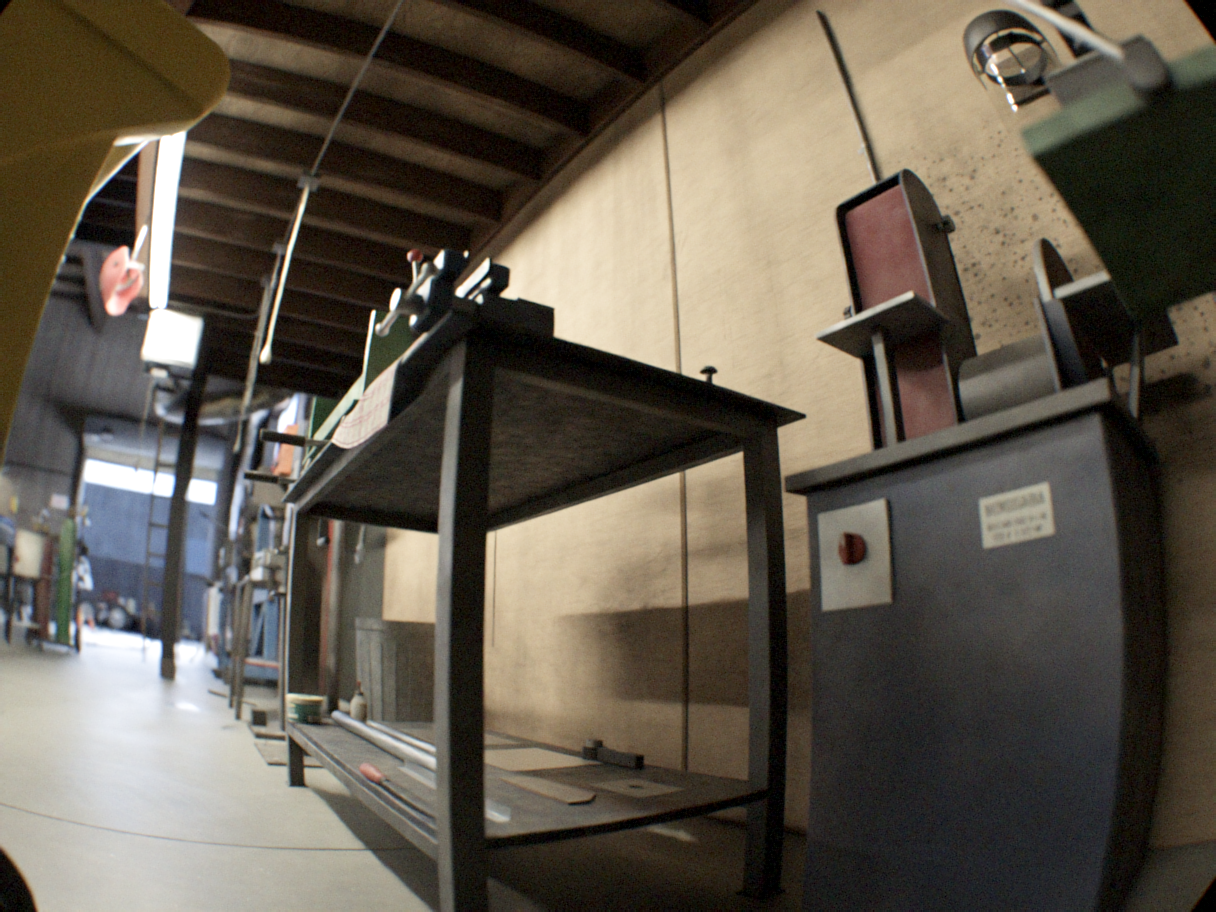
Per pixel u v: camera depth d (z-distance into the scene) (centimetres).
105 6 52.9
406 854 122.5
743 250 189.0
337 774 121.7
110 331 1120.7
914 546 81.2
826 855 80.4
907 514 83.0
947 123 131.3
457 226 372.8
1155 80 26.5
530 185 317.1
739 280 188.8
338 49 212.6
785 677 112.1
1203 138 29.6
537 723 240.0
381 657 268.6
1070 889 48.8
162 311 372.5
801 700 147.0
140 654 639.8
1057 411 64.4
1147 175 36.6
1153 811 70.2
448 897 72.2
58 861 64.7
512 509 202.2
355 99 258.3
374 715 264.6
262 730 249.1
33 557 403.3
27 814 77.4
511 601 270.4
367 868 109.3
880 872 72.3
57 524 985.7
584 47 228.7
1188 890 46.2
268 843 112.6
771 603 113.8
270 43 221.7
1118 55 29.1
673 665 186.0
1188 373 81.4
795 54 178.3
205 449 1168.3
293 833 123.8
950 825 66.3
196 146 251.9
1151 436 87.9
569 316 268.4
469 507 86.5
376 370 150.2
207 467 1194.9
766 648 111.8
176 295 401.2
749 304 184.1
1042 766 58.4
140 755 162.2
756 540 118.5
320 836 125.7
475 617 83.4
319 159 262.5
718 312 194.6
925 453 80.0
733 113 200.8
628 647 204.1
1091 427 61.9
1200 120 28.0
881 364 99.0
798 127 175.0
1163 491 84.6
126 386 1128.7
